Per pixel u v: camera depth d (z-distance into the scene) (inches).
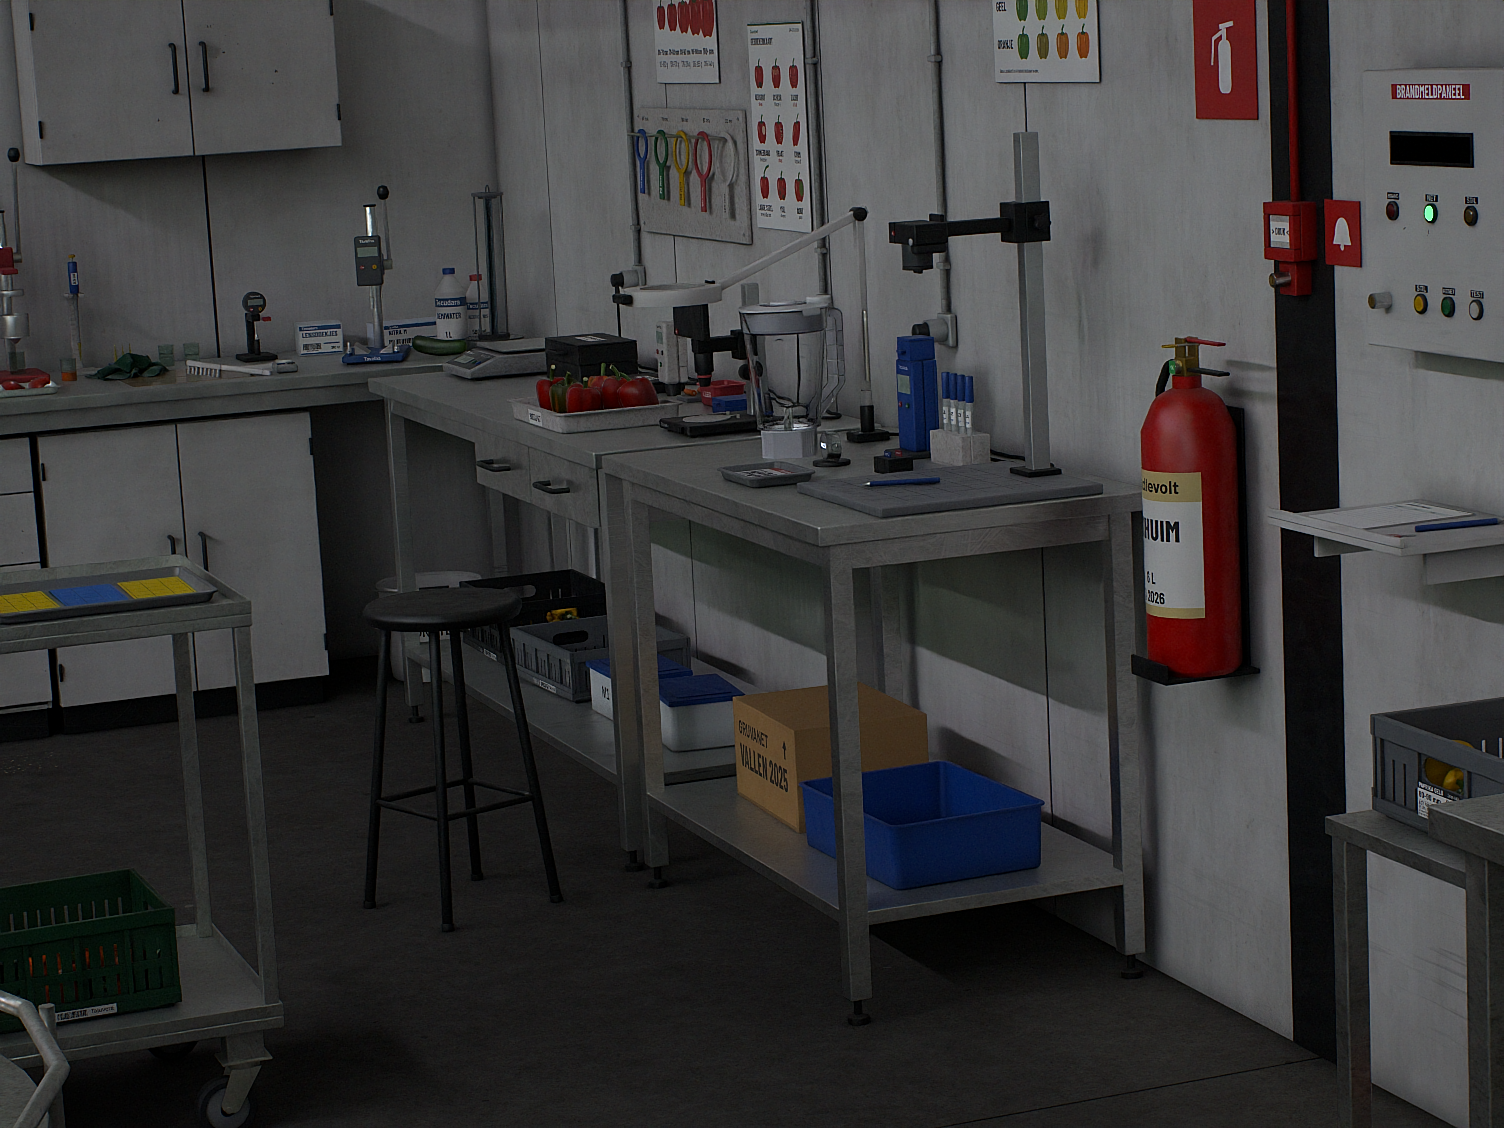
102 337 347.41
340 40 352.28
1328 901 206.58
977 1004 224.53
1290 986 212.61
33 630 194.67
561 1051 218.98
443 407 297.06
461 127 358.45
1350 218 195.33
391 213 356.93
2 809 298.05
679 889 258.36
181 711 219.54
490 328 342.24
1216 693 217.74
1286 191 201.99
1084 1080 207.54
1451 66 183.84
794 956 238.28
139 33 333.52
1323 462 201.35
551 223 343.81
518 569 367.85
